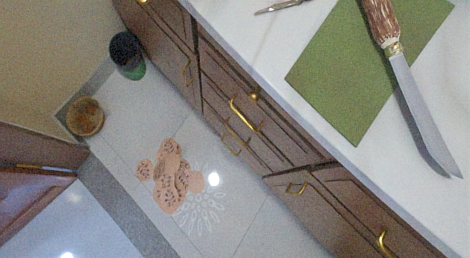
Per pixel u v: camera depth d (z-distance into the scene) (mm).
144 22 749
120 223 1045
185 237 1040
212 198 1078
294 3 405
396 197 350
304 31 402
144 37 887
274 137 551
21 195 879
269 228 1060
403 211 356
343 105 373
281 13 407
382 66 388
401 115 375
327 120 368
